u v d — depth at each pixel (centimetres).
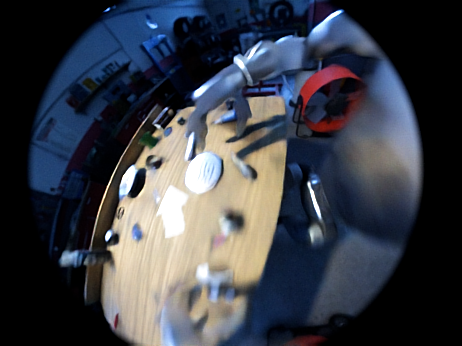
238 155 26.0
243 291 13.4
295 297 49.2
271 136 25.0
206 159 28.0
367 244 42.6
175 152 35.5
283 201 89.7
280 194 19.1
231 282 14.8
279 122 26.0
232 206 21.4
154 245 23.2
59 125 60.4
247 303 9.0
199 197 24.9
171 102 227.1
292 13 90.0
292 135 113.0
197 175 26.8
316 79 55.2
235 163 25.4
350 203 9.9
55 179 64.2
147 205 30.2
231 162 25.9
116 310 15.1
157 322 12.3
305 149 100.8
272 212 18.3
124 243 27.4
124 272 22.1
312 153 96.2
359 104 6.2
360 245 45.6
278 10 164.0
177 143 37.4
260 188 21.0
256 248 16.5
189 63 226.3
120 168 38.8
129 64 125.8
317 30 6.7
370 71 58.6
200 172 27.8
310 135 104.5
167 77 162.8
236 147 27.2
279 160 21.9
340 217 12.6
